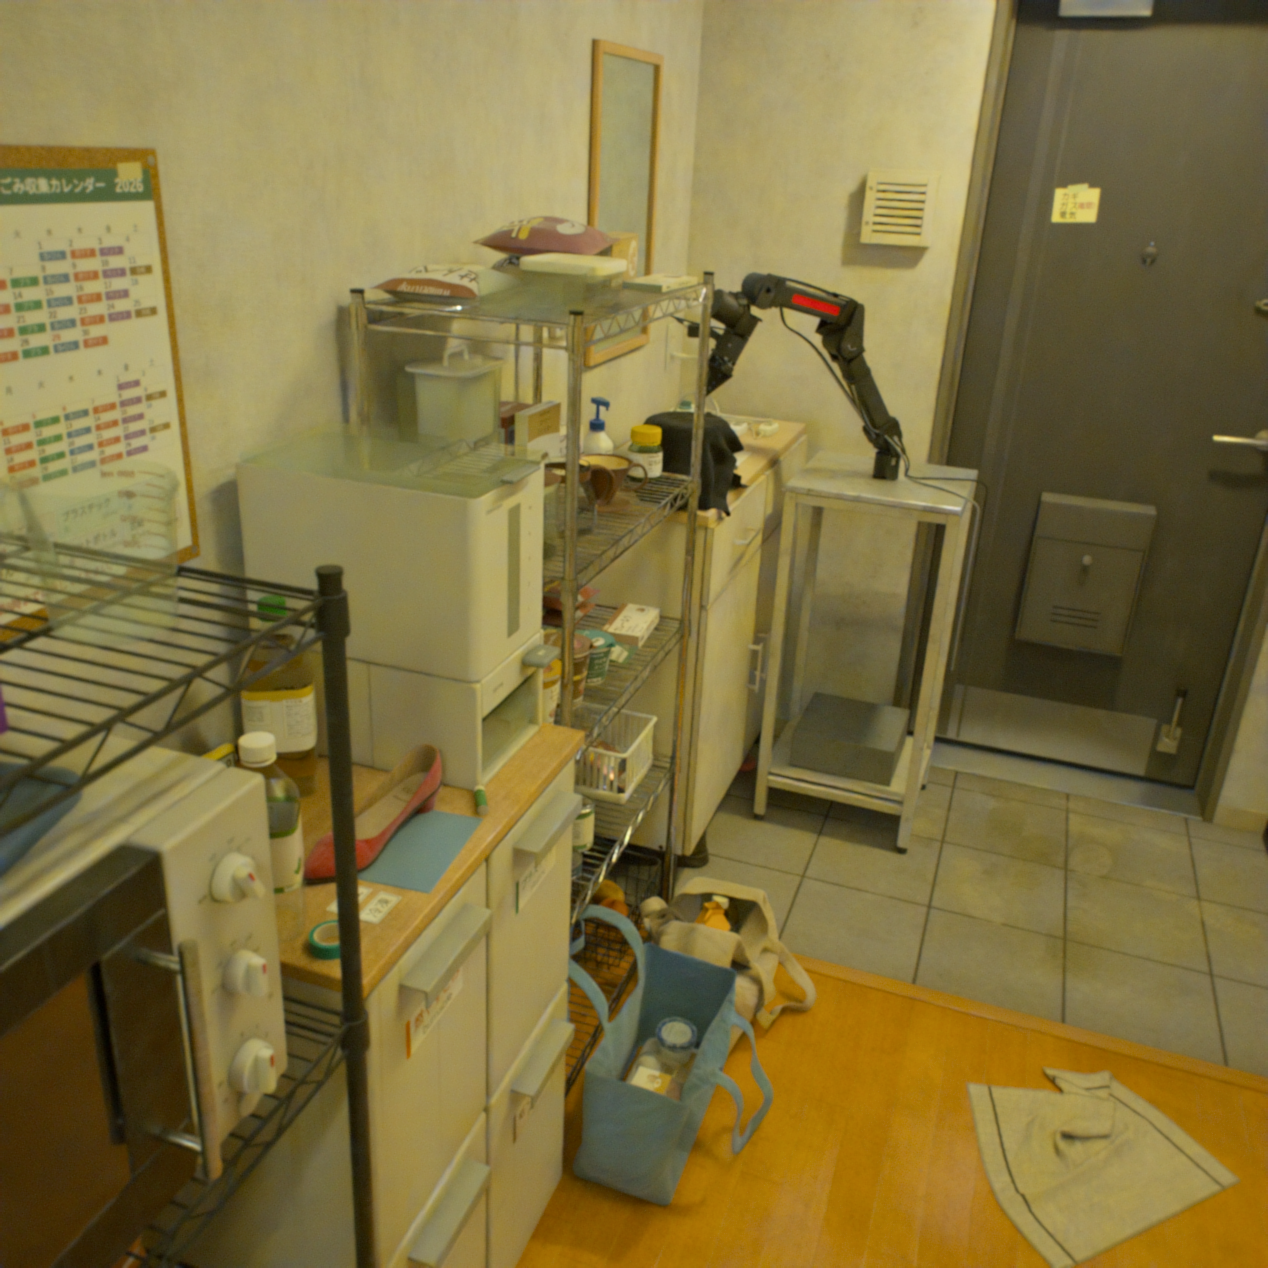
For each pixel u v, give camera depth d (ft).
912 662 11.253
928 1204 6.482
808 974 8.210
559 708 6.273
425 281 5.360
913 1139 6.895
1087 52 9.132
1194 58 8.921
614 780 7.297
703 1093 6.987
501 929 4.854
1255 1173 6.809
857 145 9.436
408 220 5.822
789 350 10.184
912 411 10.012
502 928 4.863
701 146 9.843
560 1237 6.178
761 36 9.398
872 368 10.000
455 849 4.439
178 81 4.228
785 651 11.051
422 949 4.150
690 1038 7.147
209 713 4.990
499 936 4.846
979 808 10.409
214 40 4.365
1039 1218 6.431
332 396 5.452
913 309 9.723
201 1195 2.825
